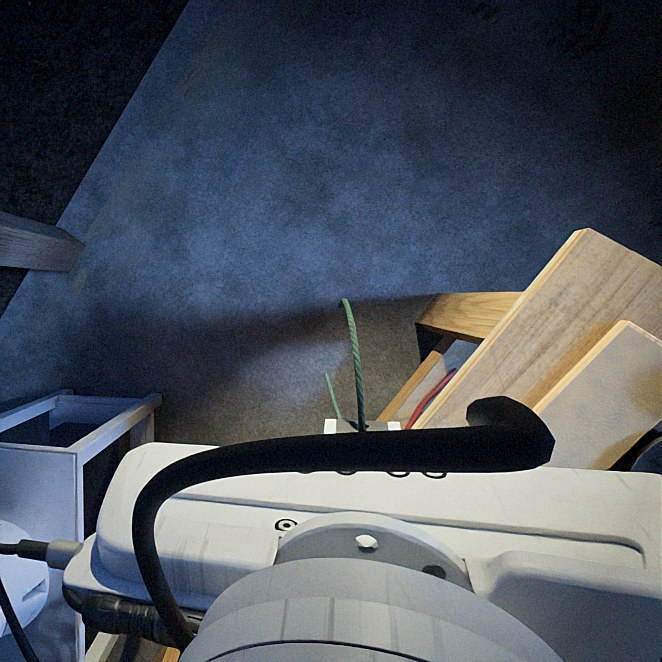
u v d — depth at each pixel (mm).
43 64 1693
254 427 1538
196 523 200
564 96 1280
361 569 130
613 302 623
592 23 1258
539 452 68
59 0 1676
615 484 185
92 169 1659
